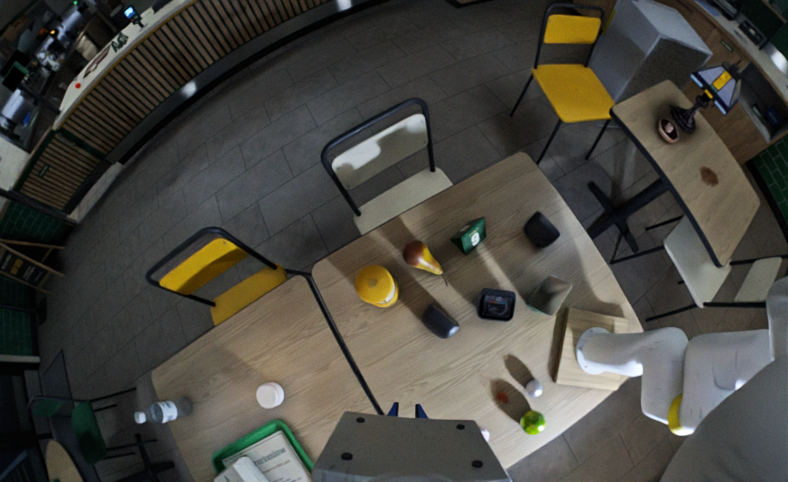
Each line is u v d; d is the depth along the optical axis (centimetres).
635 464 113.2
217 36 162.0
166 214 175.8
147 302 159.5
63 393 144.0
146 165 192.9
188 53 158.1
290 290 76.1
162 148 195.2
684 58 92.3
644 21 90.1
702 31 102.2
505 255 74.3
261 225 165.1
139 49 125.8
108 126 153.8
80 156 149.8
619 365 47.9
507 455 61.5
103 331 157.0
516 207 77.3
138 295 161.5
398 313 72.7
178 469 128.6
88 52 231.3
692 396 27.1
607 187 155.3
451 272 74.2
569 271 71.9
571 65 126.0
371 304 73.7
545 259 73.2
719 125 133.2
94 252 177.2
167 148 194.1
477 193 79.1
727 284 131.8
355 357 70.7
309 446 65.3
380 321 72.5
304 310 74.5
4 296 127.6
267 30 185.3
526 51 188.3
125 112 157.6
